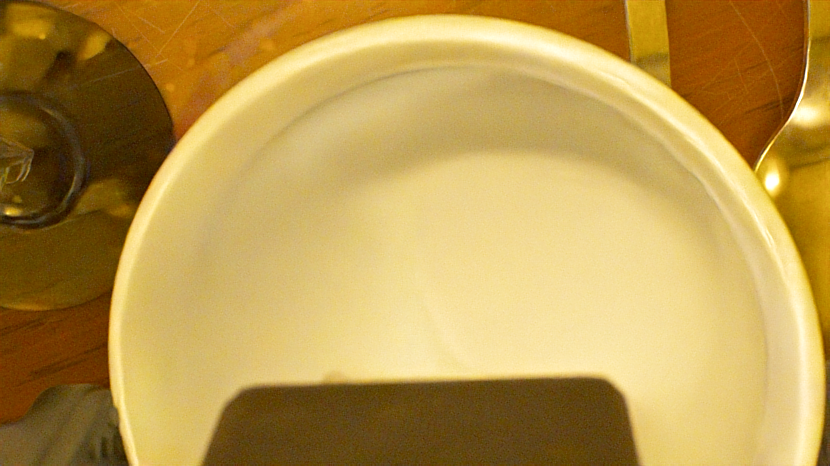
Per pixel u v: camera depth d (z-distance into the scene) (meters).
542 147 0.209
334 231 0.211
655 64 0.277
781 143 0.289
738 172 0.139
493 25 0.141
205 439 0.177
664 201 0.204
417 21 0.142
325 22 0.288
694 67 0.292
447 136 0.208
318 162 0.191
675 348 0.211
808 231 0.298
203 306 0.177
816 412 0.145
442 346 0.224
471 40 0.141
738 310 0.189
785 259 0.141
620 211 0.210
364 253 0.217
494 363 0.223
